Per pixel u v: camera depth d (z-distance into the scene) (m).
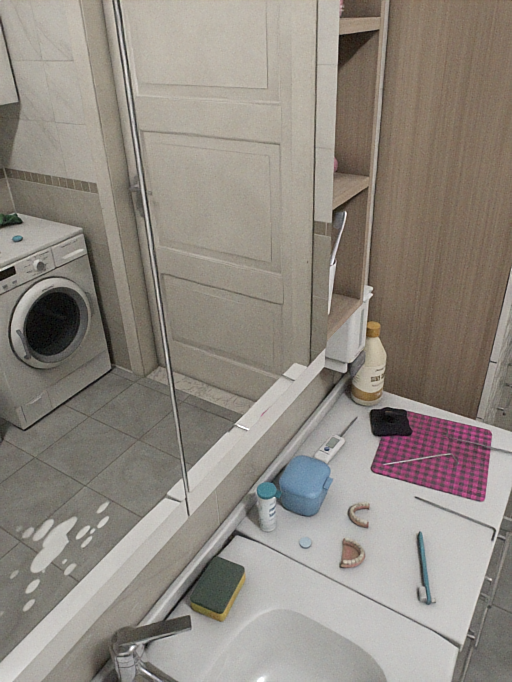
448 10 1.031
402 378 1.494
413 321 1.392
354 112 0.853
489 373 1.344
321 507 1.106
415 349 1.428
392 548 1.016
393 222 1.296
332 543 1.031
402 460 1.201
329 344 1.199
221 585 0.929
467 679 1.593
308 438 1.283
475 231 1.201
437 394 1.455
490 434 1.266
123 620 0.840
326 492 1.120
